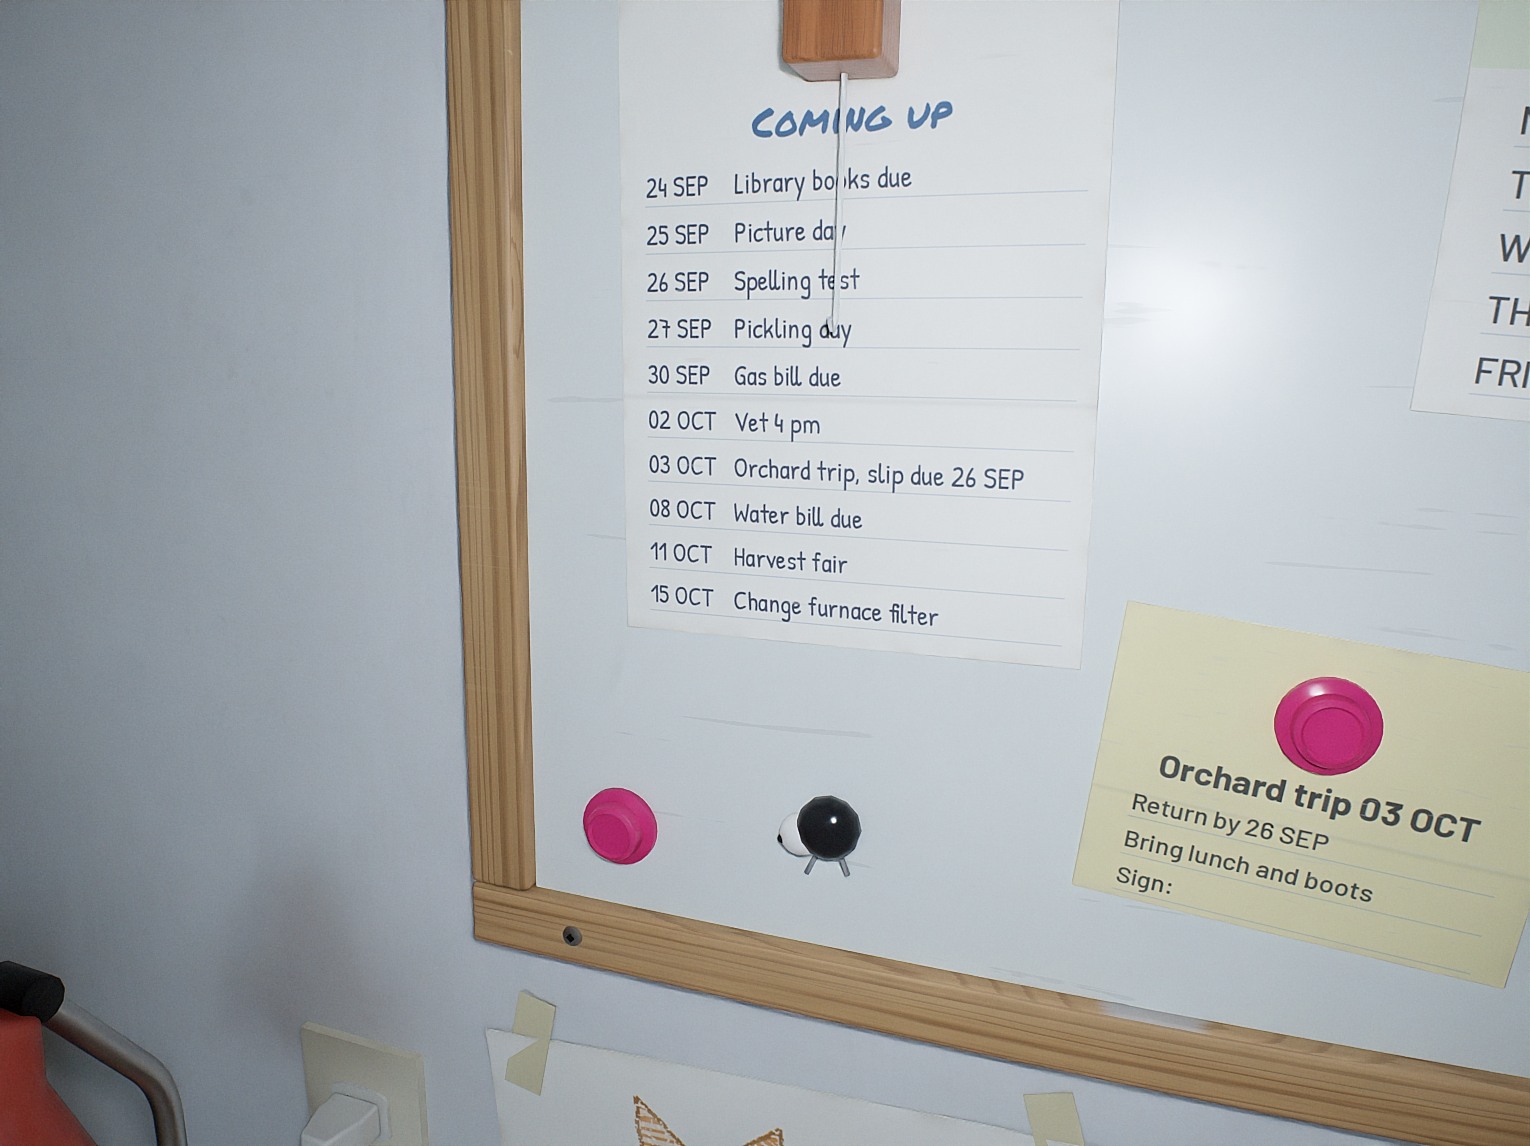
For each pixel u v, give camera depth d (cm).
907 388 36.9
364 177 43.9
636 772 43.4
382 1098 52.4
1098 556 35.9
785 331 38.0
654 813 43.5
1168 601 35.5
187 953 56.2
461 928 49.6
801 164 36.7
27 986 37.0
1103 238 34.0
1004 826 38.8
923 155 35.3
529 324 41.3
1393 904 34.7
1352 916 35.2
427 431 45.2
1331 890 35.3
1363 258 31.7
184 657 52.3
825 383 37.9
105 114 47.9
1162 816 36.7
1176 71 32.5
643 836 43.1
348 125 43.8
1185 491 34.7
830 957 41.4
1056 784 37.8
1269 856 35.8
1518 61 29.4
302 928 53.0
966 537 37.2
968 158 34.9
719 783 42.3
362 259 44.7
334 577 48.2
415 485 45.9
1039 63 33.7
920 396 36.8
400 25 42.1
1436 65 30.2
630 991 47.0
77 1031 39.6
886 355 37.0
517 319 41.0
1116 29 32.7
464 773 47.8
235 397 48.3
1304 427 33.1
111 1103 61.0
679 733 42.5
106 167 48.4
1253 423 33.6
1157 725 36.2
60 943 59.8
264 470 48.5
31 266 51.0
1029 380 35.6
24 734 57.4
